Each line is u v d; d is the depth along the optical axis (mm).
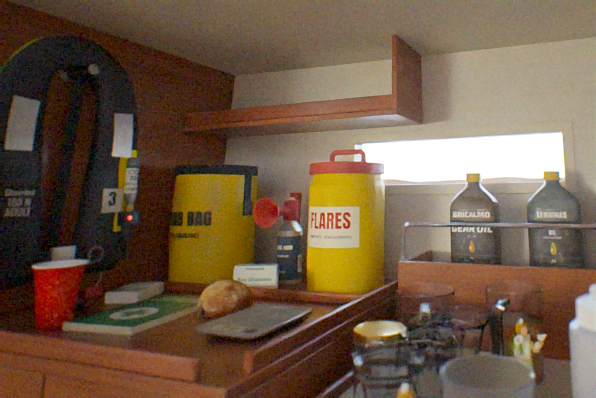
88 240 984
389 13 986
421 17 1008
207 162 1394
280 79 1465
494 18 1013
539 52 1178
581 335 376
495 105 1189
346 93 1365
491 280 895
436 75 1270
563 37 1137
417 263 953
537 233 977
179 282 1065
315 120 1150
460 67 1249
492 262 991
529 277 872
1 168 843
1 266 831
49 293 774
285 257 1127
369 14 992
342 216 986
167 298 936
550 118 1130
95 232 998
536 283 866
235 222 1150
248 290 874
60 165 979
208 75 1421
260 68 1443
